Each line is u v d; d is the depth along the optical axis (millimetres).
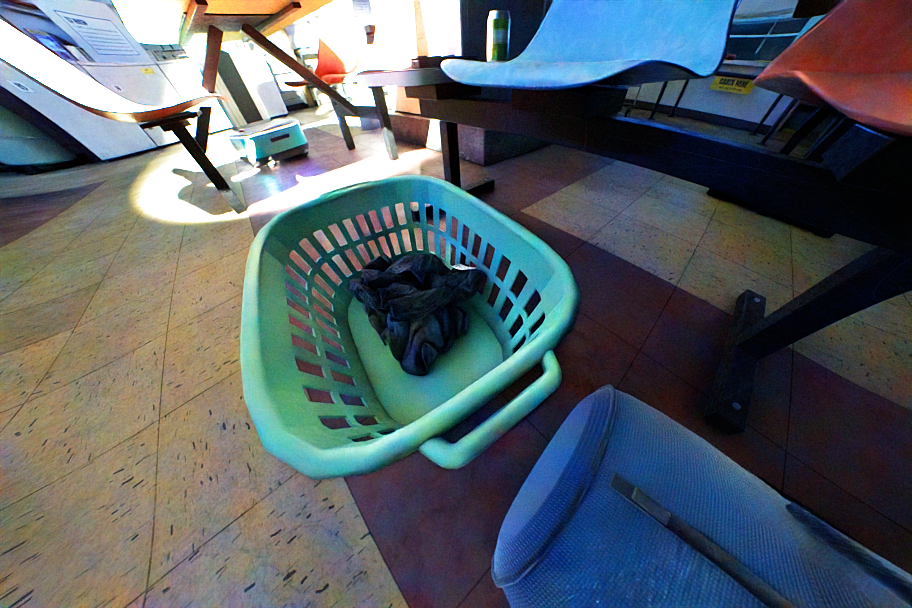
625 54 441
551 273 316
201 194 1245
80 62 2032
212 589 252
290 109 4036
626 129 391
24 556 275
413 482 344
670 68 243
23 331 561
